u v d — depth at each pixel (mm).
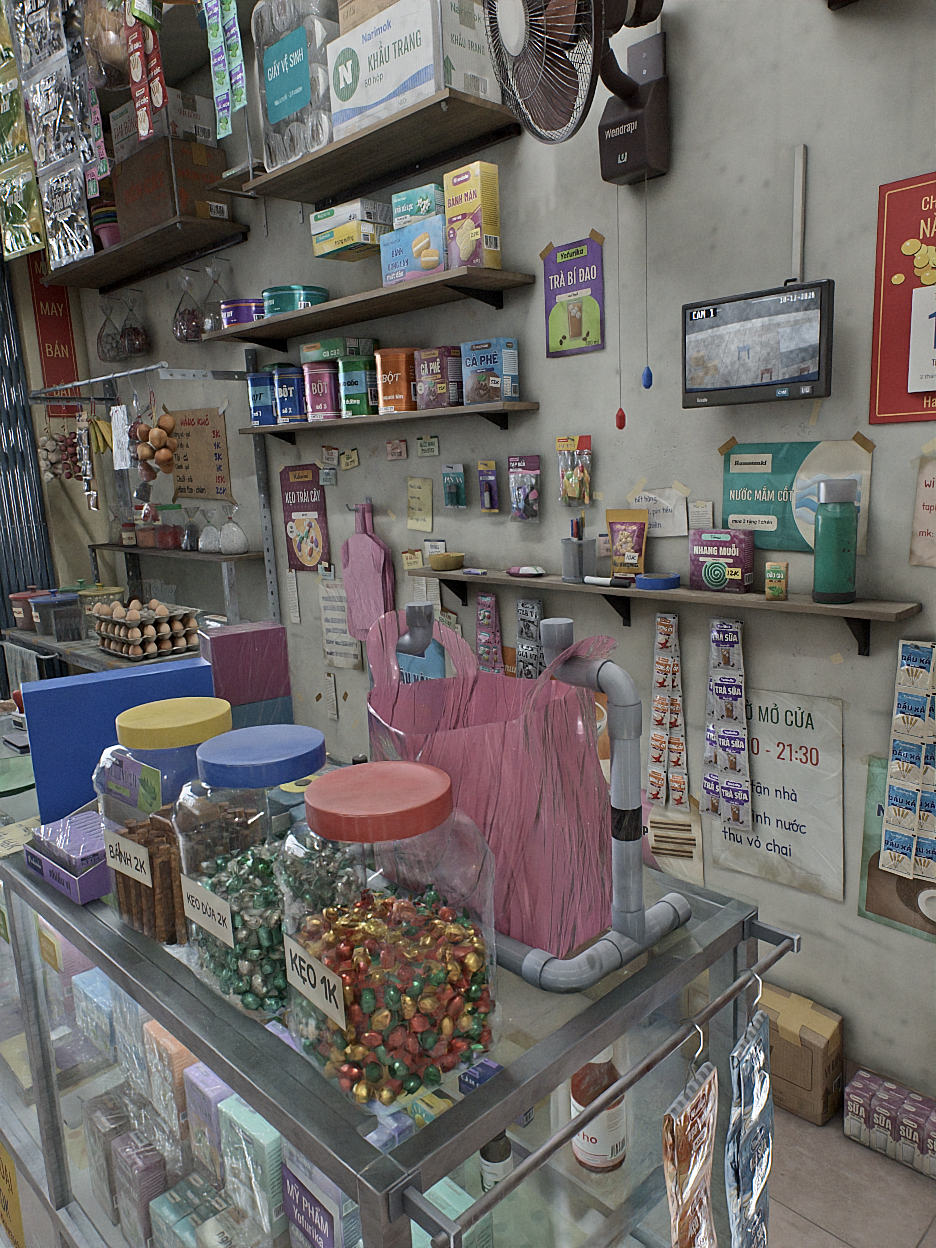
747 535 1803
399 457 2593
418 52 1978
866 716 1744
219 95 2162
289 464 3007
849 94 1583
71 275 3479
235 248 3017
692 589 1900
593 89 1615
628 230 1938
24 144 854
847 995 1874
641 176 1850
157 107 2412
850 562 1643
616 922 824
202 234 2949
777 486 1790
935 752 1658
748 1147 850
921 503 1604
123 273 3482
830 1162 1769
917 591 1638
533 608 2296
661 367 1936
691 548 1885
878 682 1716
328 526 2908
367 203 2305
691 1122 772
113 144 3034
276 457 3056
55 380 3899
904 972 1778
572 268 2054
